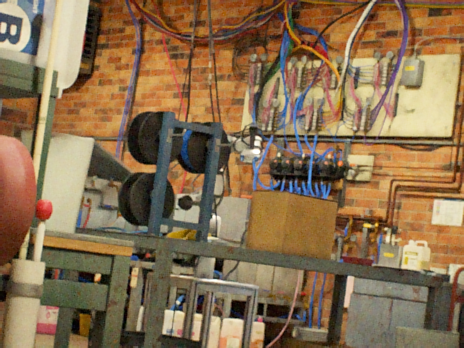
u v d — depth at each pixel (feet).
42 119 7.596
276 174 35.750
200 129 18.615
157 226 18.139
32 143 7.821
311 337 32.658
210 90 37.352
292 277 34.326
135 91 42.009
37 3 7.802
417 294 29.591
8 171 6.411
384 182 33.265
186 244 17.325
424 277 20.493
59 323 18.647
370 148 33.813
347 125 34.358
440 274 29.321
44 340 33.459
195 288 20.838
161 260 17.095
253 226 19.248
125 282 8.151
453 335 15.701
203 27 39.845
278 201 18.947
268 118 36.688
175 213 37.635
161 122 18.342
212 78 39.143
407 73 32.719
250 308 21.647
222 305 34.639
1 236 6.402
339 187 34.166
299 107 35.649
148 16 40.918
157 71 41.278
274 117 36.414
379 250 32.042
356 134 34.060
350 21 35.071
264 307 33.476
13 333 7.425
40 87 7.759
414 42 33.208
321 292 34.040
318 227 19.241
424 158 32.374
